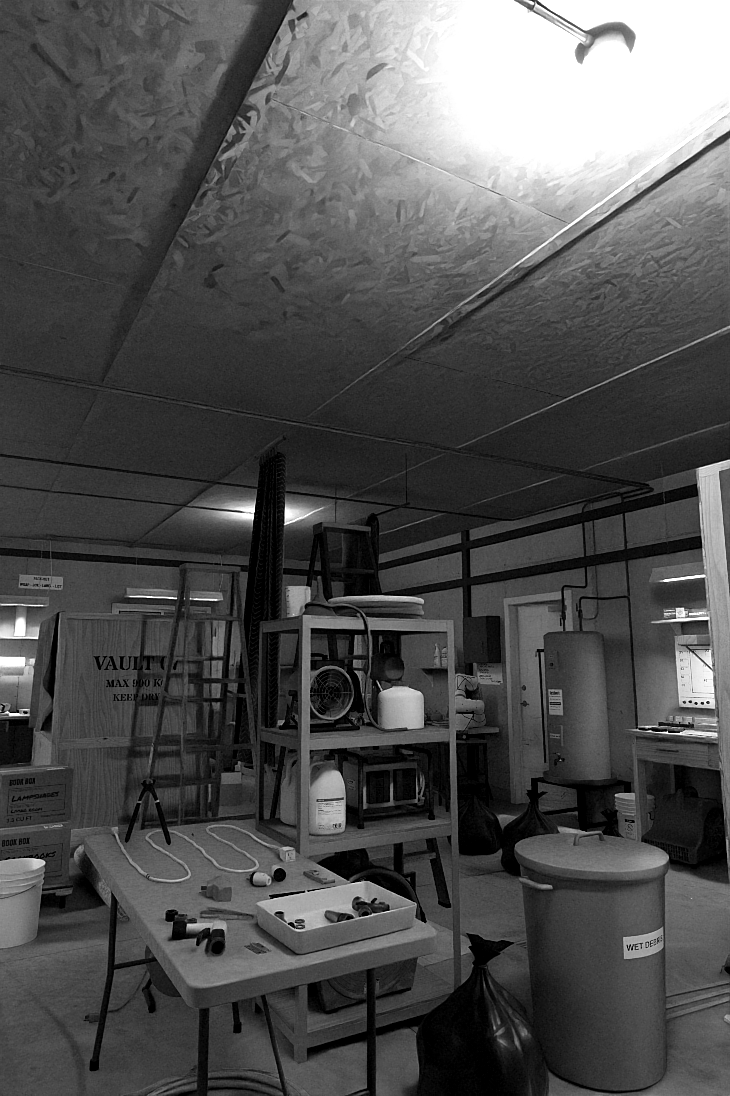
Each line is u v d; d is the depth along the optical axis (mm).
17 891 3534
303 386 3980
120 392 3792
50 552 8367
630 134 2095
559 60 1837
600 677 5946
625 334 3365
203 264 2770
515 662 7399
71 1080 2363
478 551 7993
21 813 4174
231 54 1817
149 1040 2619
